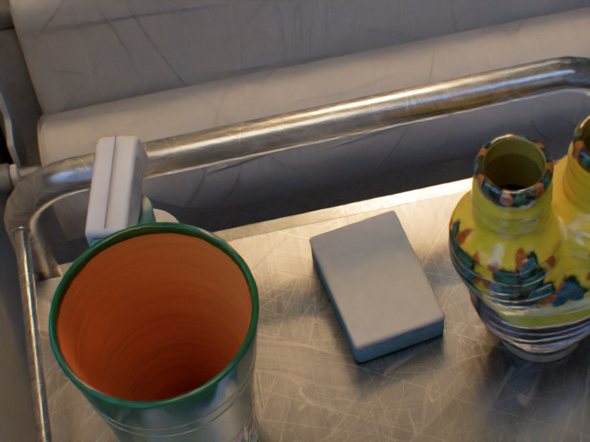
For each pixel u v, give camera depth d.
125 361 0.796
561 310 0.878
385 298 0.962
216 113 1.252
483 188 0.802
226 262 0.735
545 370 0.951
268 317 0.991
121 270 0.754
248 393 0.748
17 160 1.279
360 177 1.315
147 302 0.779
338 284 0.971
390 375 0.958
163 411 0.686
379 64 1.268
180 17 1.251
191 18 1.254
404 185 1.546
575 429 0.925
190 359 0.824
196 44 1.279
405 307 0.957
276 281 1.007
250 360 0.715
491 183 0.799
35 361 0.917
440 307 0.956
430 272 1.001
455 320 0.978
